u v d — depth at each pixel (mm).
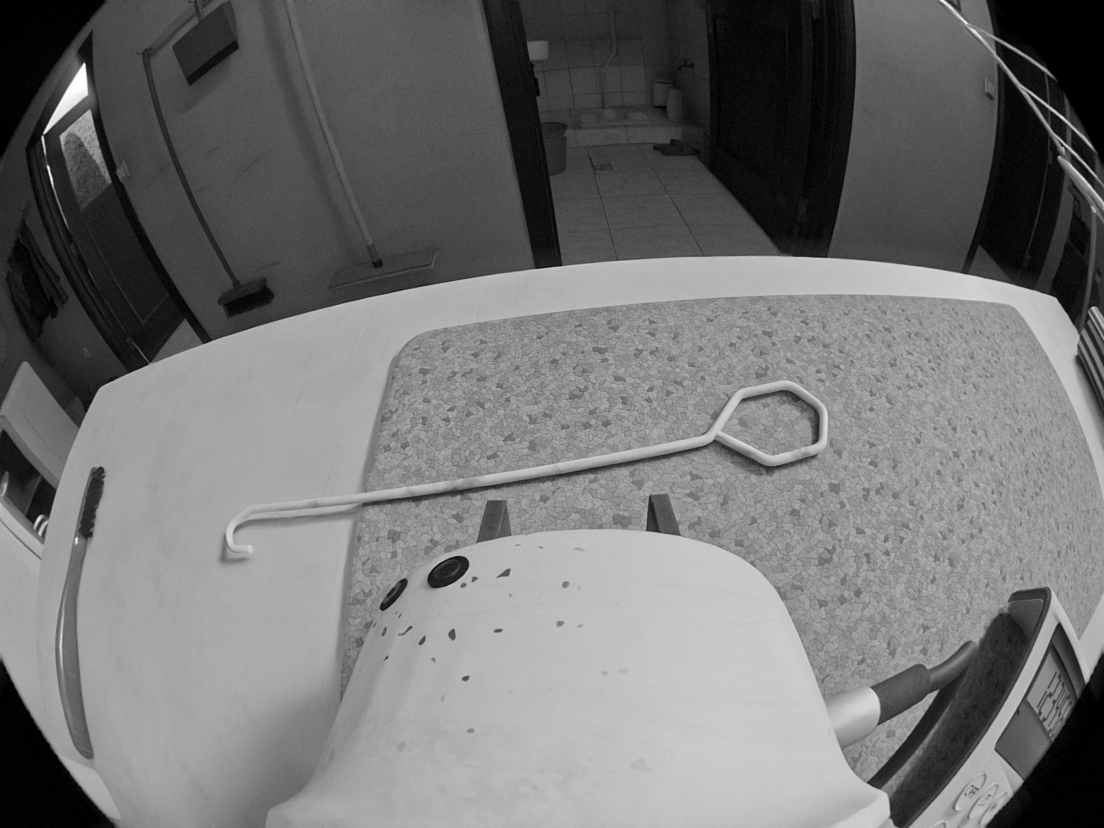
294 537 122
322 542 120
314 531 123
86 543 121
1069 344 109
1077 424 75
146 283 1597
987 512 81
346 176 1002
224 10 407
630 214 1699
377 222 1198
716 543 102
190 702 79
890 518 93
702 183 1870
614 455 119
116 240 1255
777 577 93
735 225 1576
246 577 113
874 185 988
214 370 193
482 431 135
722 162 1767
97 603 99
